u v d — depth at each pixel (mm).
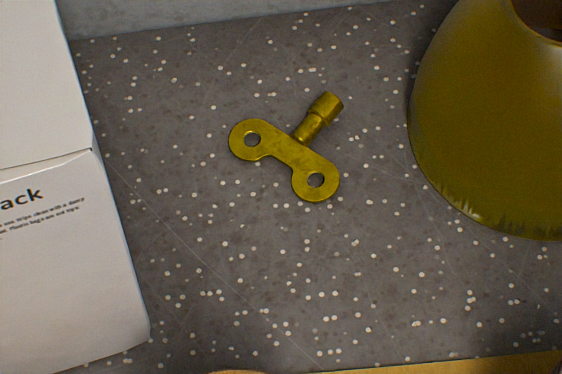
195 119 493
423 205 465
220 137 487
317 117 478
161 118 494
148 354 437
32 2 372
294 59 507
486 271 448
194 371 432
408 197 467
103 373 433
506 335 433
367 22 516
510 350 429
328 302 444
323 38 512
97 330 417
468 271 448
